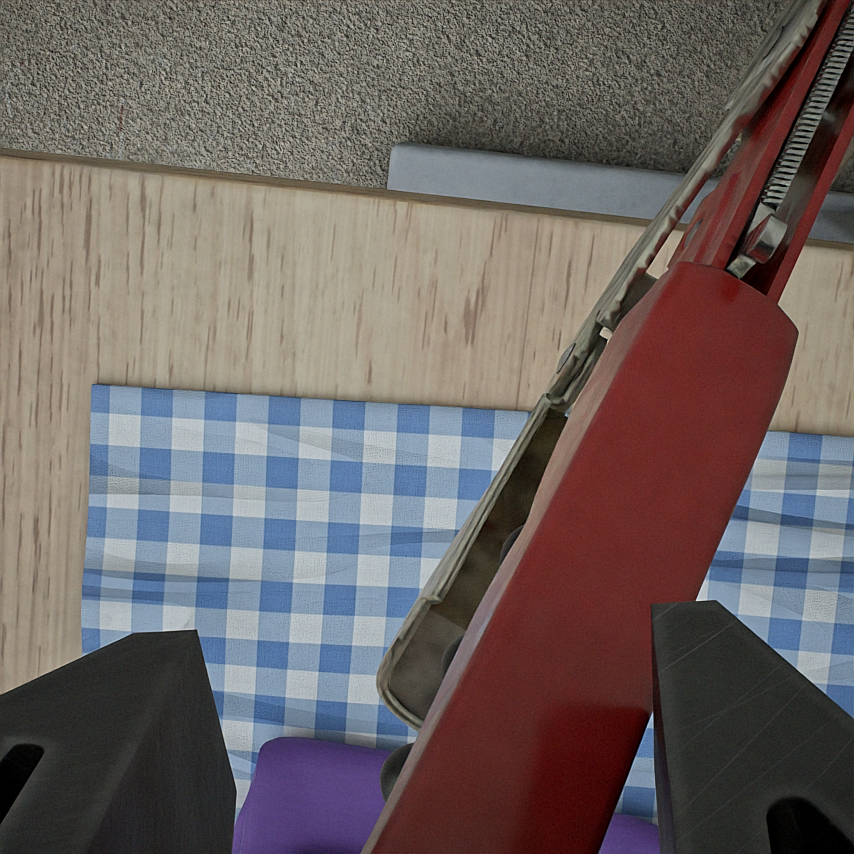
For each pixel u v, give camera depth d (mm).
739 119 165
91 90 1236
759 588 496
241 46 1223
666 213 169
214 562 502
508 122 1220
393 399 495
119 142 1241
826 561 493
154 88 1232
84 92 1236
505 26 1209
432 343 492
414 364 493
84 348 499
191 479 501
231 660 508
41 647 515
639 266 167
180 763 116
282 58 1223
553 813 123
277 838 505
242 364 496
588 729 126
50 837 94
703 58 1204
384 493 498
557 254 485
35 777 102
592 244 484
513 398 493
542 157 1206
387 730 511
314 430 496
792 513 491
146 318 496
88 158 506
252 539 502
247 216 489
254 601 502
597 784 125
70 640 514
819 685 499
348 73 1222
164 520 503
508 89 1216
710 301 143
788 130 155
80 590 511
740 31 1199
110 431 500
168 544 503
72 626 514
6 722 110
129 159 1242
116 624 504
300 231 489
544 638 128
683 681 117
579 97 1214
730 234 149
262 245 490
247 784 517
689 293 143
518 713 125
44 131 1243
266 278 492
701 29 1200
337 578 502
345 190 491
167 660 119
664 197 1183
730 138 165
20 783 109
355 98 1224
